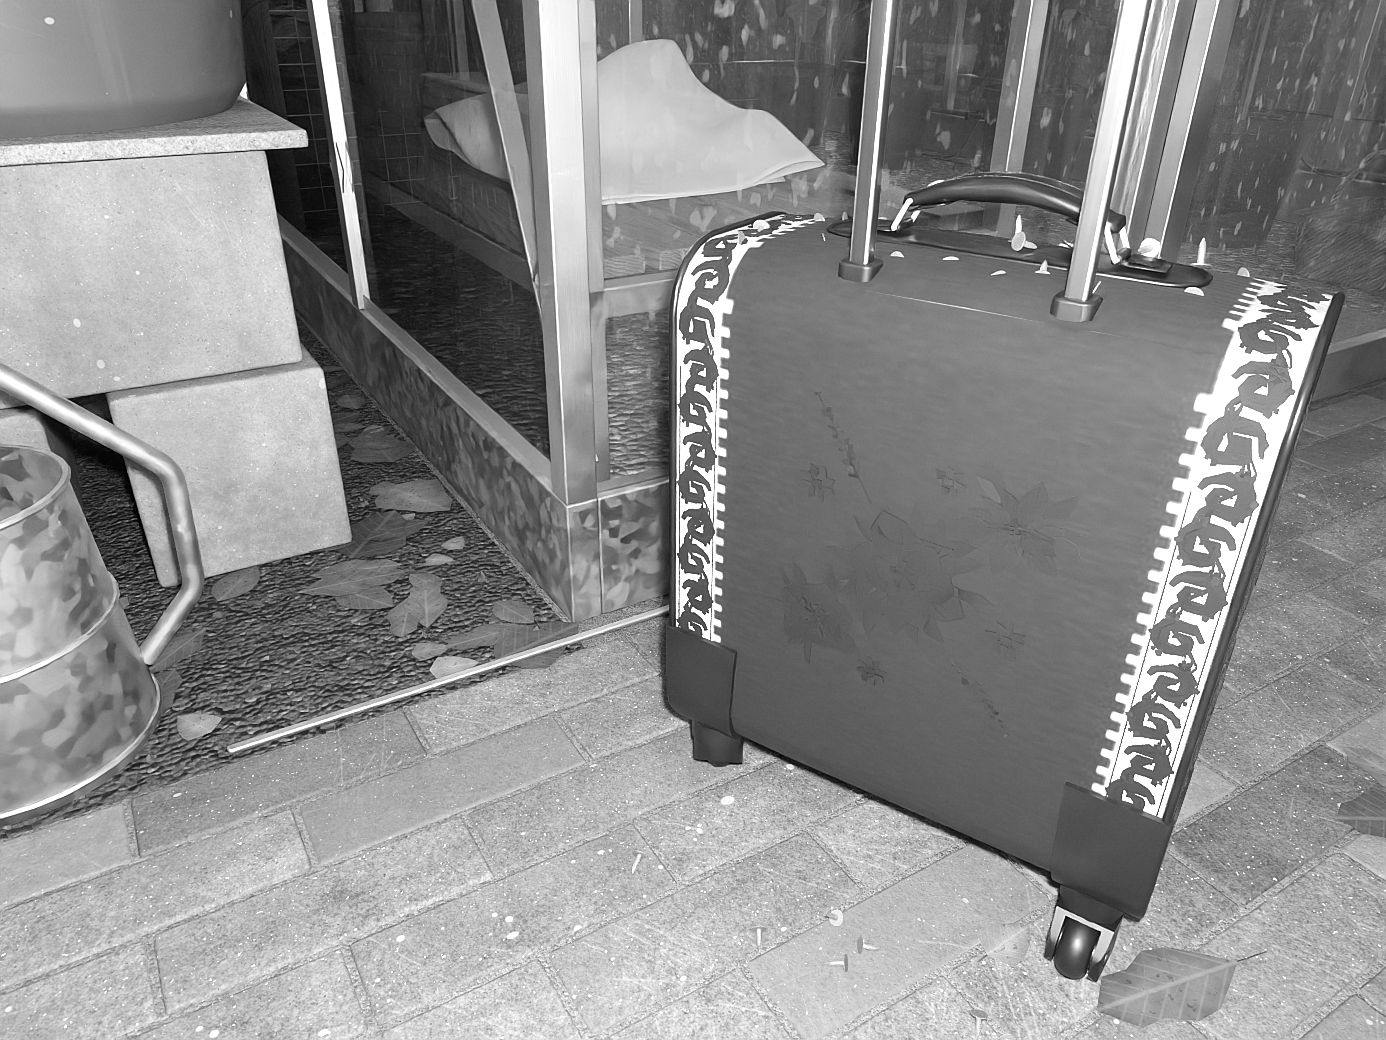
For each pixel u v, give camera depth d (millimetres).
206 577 966
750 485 584
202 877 650
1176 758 503
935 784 595
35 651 661
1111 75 418
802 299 524
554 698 816
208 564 960
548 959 604
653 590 944
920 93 2997
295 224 2322
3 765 668
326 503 997
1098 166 435
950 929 625
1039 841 569
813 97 3406
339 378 1440
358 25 1511
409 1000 576
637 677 843
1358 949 617
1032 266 504
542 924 623
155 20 797
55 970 592
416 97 1570
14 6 718
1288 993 589
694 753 723
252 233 865
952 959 608
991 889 653
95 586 706
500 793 723
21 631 651
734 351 553
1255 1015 576
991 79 3389
